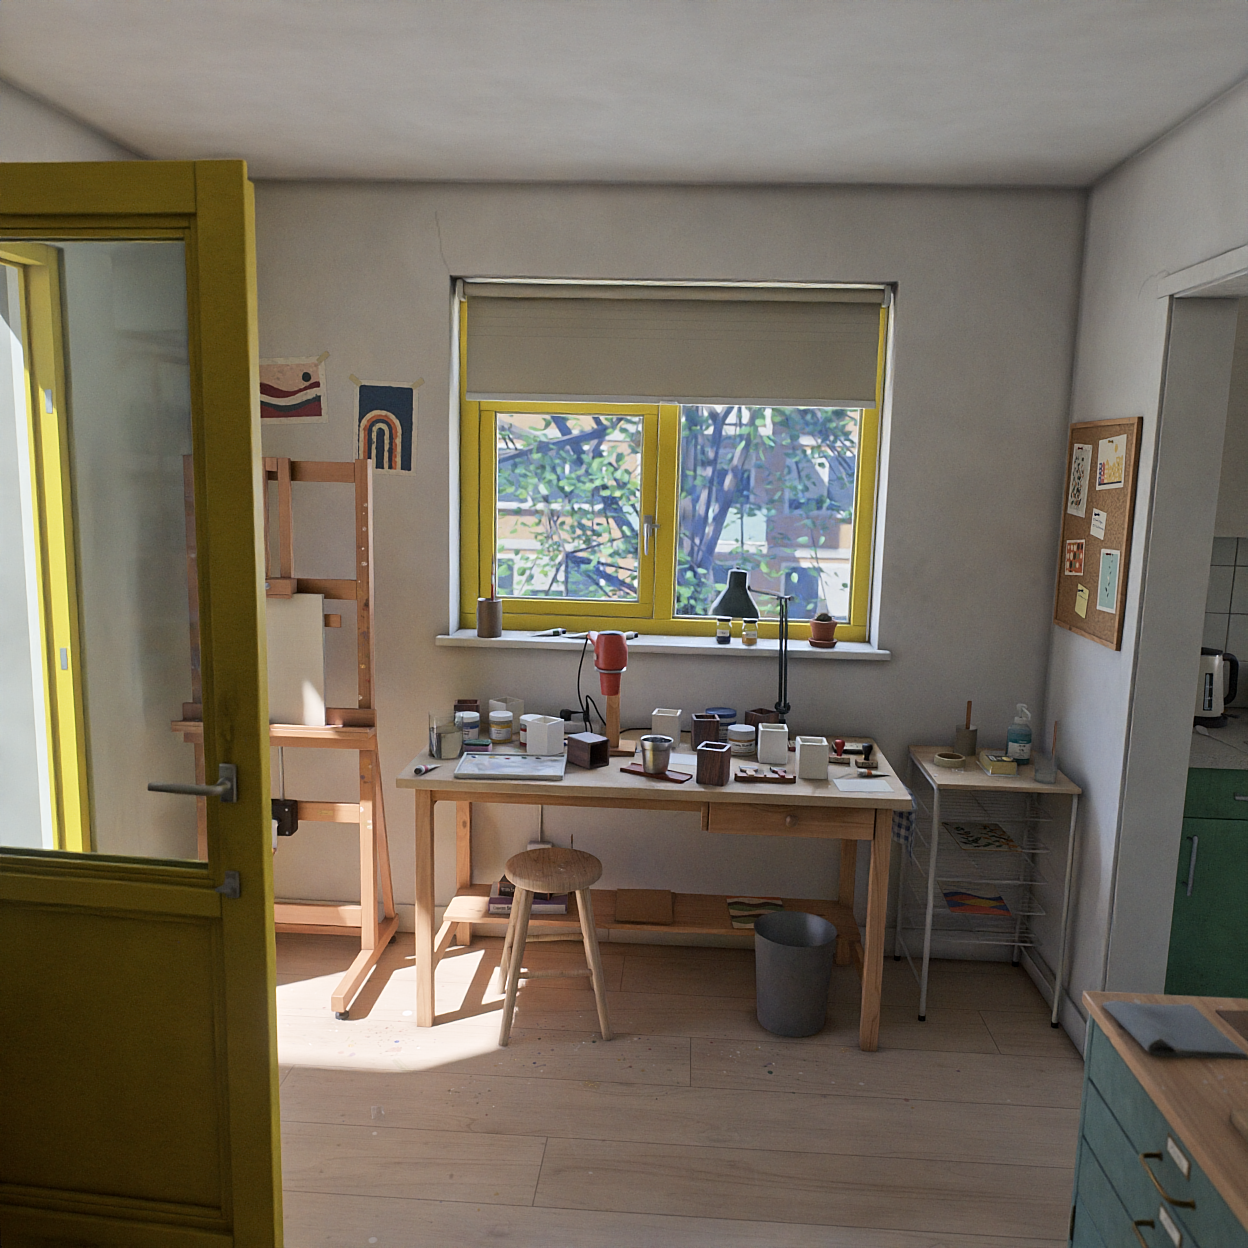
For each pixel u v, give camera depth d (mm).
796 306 3379
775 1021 3070
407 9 2038
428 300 3357
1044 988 3320
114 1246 2072
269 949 1943
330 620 3174
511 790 2891
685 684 3495
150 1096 2049
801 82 2375
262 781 1886
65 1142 2090
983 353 3281
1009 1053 3007
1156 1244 1496
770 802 2853
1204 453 2645
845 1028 3119
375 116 2687
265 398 3434
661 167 3087
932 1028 3131
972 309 3263
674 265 3296
